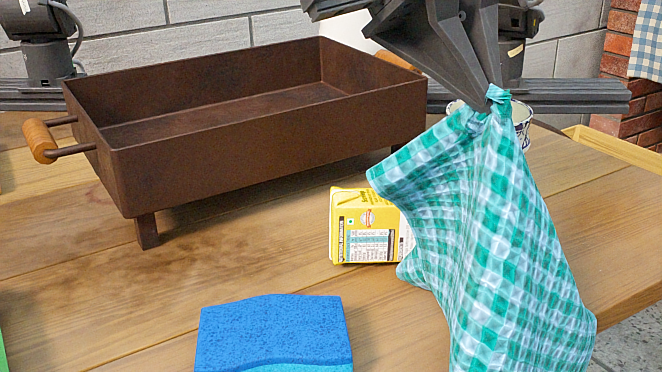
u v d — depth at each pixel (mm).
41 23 814
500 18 756
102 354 443
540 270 379
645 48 1882
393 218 504
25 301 500
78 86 675
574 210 602
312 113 581
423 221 441
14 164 733
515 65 801
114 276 525
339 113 597
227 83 763
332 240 513
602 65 2152
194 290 506
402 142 654
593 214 594
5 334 465
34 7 802
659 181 650
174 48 1396
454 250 424
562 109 818
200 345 407
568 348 421
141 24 1340
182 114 740
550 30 1999
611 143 2045
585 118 2269
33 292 509
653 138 2299
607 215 592
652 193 627
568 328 412
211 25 1419
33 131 565
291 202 632
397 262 533
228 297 497
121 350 446
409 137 655
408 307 480
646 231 565
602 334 1530
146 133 691
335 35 920
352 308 480
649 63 1884
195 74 738
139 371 427
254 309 438
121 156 503
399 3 333
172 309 486
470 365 364
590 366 1436
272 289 505
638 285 496
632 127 2197
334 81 804
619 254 534
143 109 722
